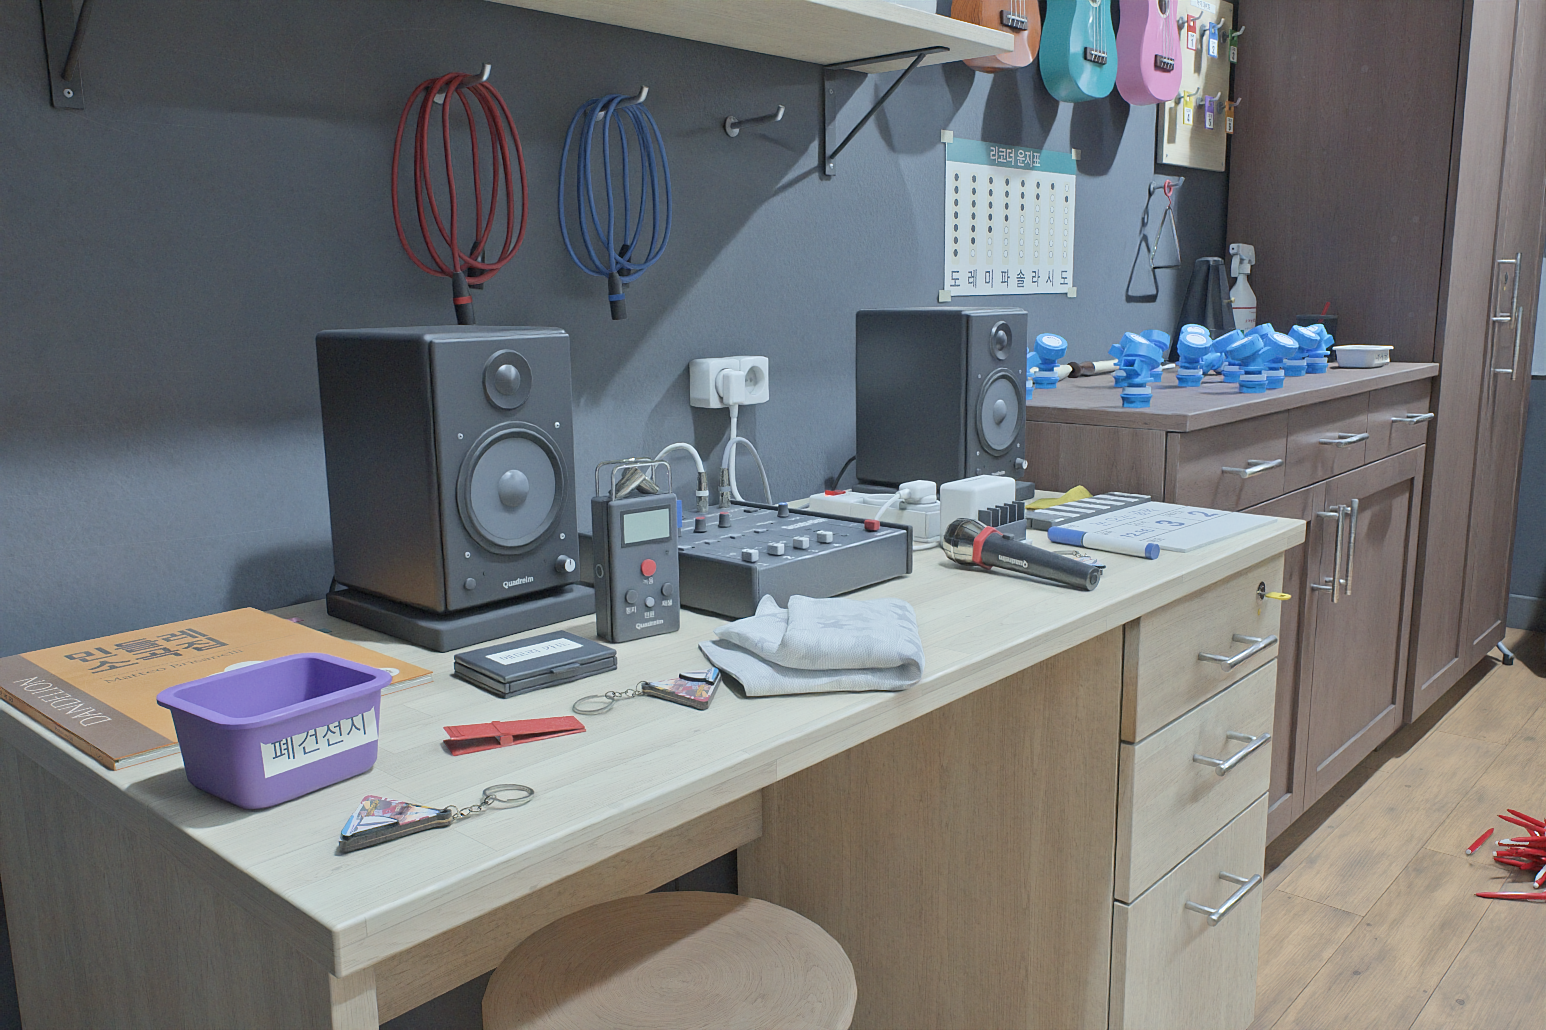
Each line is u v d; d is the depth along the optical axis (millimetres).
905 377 1624
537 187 1388
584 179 1436
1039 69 2138
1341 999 1788
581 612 1118
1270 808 2101
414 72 1259
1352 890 2105
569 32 1396
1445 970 1859
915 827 1484
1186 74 2525
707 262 1598
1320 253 2638
